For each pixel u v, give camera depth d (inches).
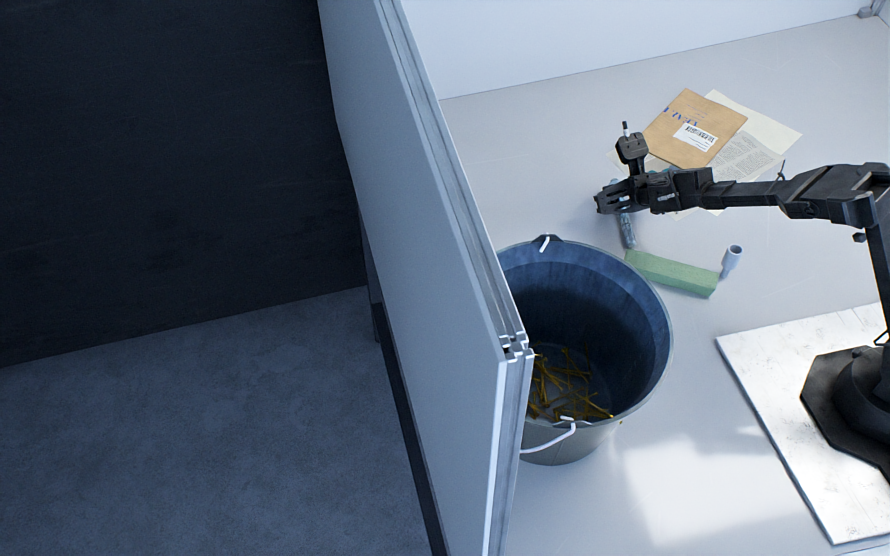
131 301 94.63
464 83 72.21
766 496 51.49
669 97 72.53
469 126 71.01
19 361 97.89
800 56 75.07
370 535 85.28
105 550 85.27
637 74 74.38
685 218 64.49
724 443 53.49
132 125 75.80
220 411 93.87
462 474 35.86
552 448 49.03
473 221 25.55
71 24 67.05
